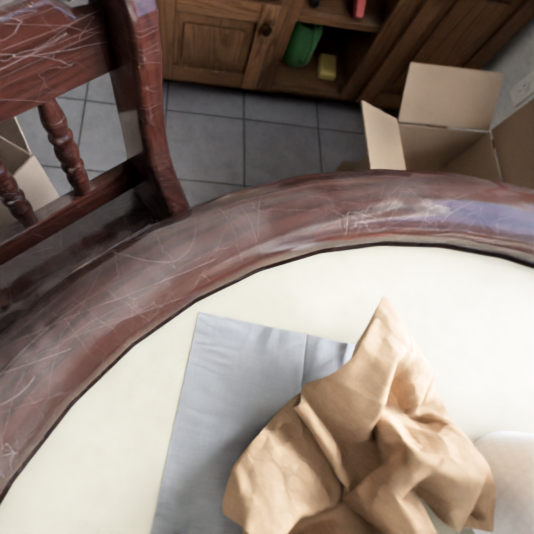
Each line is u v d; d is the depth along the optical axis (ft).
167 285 1.034
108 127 4.157
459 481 0.849
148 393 1.051
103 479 0.976
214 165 4.174
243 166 4.226
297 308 1.176
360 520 0.992
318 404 1.055
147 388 1.054
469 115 2.824
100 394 1.035
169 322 1.115
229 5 3.284
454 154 3.135
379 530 0.967
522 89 3.493
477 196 1.235
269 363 1.112
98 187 1.824
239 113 4.426
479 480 0.875
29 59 1.162
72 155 1.548
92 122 4.151
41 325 0.958
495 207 1.234
